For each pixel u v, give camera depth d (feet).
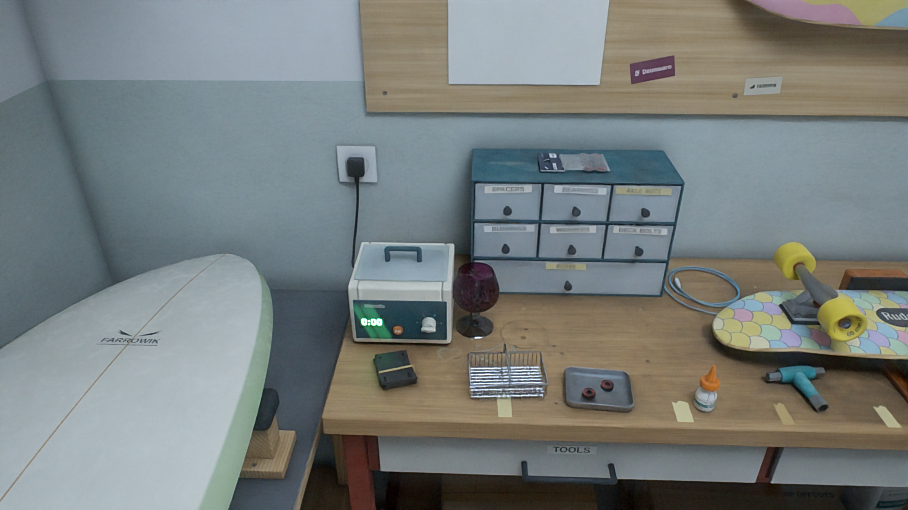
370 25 4.051
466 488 4.956
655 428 3.352
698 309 4.213
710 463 3.602
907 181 4.457
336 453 5.691
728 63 4.067
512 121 4.371
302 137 4.501
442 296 3.723
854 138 4.320
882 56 4.000
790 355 3.831
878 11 3.675
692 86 4.151
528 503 4.835
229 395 3.108
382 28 4.057
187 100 4.402
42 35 4.223
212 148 4.574
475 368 3.718
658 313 4.207
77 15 4.147
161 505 2.528
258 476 3.464
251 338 3.562
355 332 3.881
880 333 3.609
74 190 4.694
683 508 4.632
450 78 4.189
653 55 4.064
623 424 3.363
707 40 4.002
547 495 4.893
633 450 3.578
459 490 4.941
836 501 5.093
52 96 4.428
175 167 4.663
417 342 3.904
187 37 4.187
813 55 4.017
